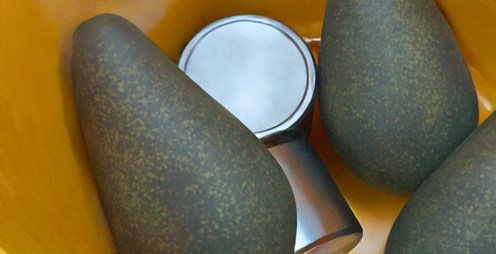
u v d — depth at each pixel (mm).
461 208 363
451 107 389
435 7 395
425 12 388
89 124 315
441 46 389
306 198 372
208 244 313
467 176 369
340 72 392
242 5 434
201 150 311
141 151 309
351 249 405
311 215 369
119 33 310
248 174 318
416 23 384
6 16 273
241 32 410
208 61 405
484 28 430
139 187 312
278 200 324
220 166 313
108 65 307
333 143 407
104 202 327
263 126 394
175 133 309
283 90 400
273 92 399
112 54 307
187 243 313
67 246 253
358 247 425
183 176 309
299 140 389
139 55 310
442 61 388
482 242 357
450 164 379
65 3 319
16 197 224
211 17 426
